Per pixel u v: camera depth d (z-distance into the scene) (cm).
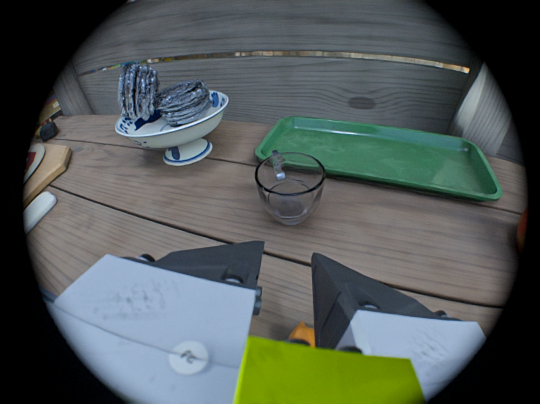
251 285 6.2
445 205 23.3
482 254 18.4
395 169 28.1
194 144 32.7
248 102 46.6
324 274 9.2
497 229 20.2
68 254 21.4
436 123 36.5
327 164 29.7
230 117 50.8
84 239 22.9
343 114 41.7
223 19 36.1
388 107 37.8
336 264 10.5
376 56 291.4
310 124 36.7
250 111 48.0
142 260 6.1
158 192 28.0
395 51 31.4
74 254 21.4
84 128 48.3
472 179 25.8
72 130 48.7
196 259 7.2
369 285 8.3
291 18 33.0
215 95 34.1
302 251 20.4
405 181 23.6
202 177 29.7
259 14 34.0
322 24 32.3
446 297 16.5
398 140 33.0
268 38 36.4
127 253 21.3
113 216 25.3
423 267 18.3
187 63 44.5
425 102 34.9
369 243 20.5
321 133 36.1
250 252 9.4
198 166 31.7
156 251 21.3
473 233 20.2
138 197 27.6
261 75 41.6
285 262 19.7
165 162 32.9
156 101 31.8
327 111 42.3
